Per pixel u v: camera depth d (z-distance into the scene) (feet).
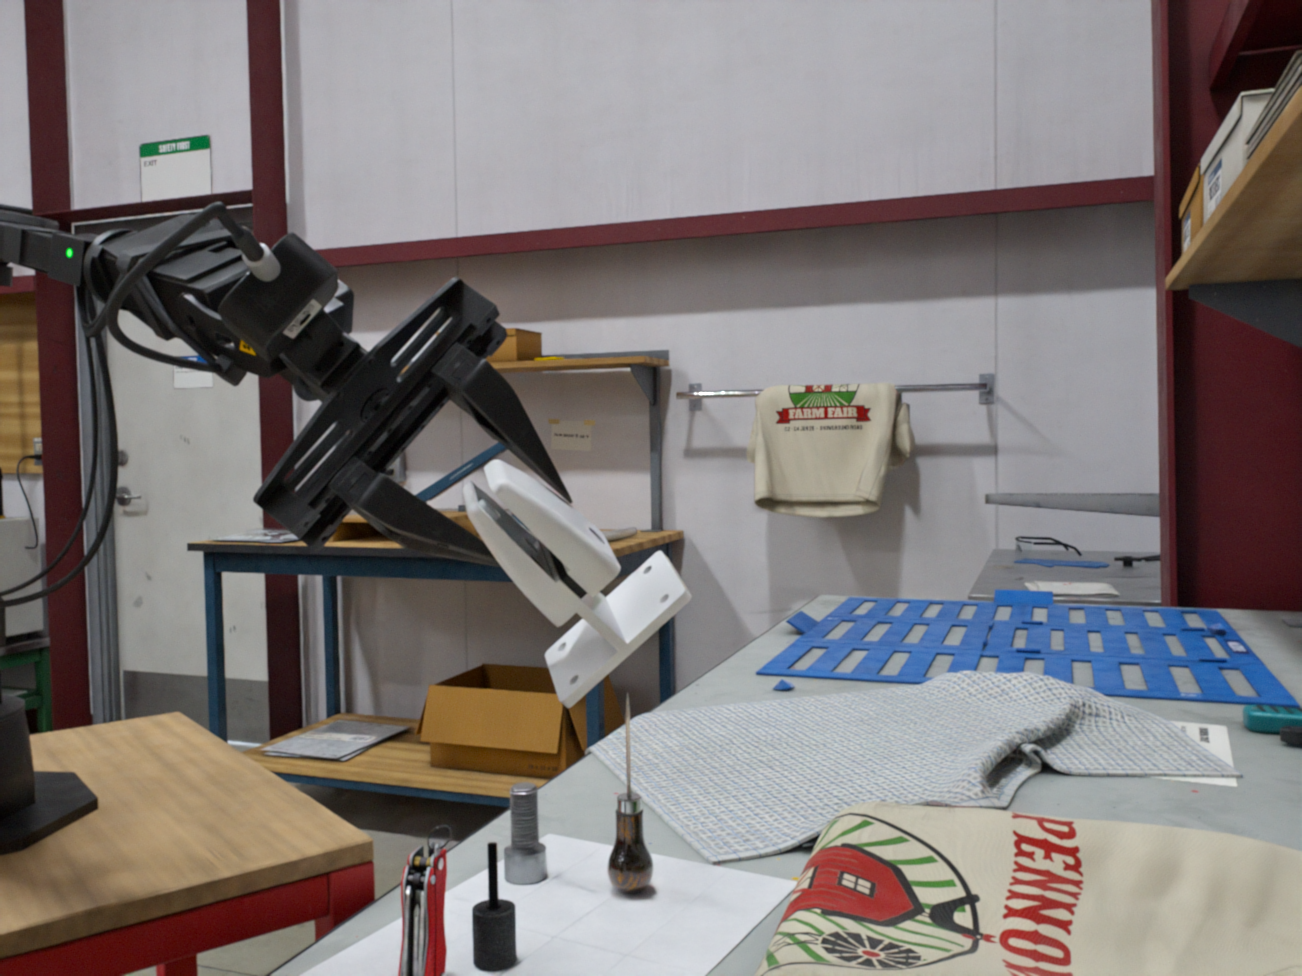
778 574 11.733
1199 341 6.696
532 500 1.635
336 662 13.464
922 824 2.255
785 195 11.514
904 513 11.245
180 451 14.669
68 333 14.777
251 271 1.507
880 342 11.248
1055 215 10.616
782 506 10.987
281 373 1.872
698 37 11.758
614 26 12.080
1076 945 1.922
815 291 11.453
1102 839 2.186
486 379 1.754
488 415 1.749
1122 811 2.956
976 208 10.239
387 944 2.239
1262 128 3.405
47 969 2.105
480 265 12.788
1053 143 10.592
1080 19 10.458
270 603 13.341
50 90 14.511
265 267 1.485
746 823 2.882
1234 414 6.650
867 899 1.987
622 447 12.282
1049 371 10.701
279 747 11.843
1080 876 2.112
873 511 10.613
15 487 15.485
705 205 11.819
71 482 14.823
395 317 13.216
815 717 3.949
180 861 2.382
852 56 11.209
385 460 1.843
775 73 11.490
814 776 3.262
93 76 14.648
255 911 2.348
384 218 13.204
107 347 15.019
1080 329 10.587
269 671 13.325
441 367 1.791
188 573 14.719
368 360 1.744
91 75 14.659
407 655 13.383
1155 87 6.814
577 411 12.451
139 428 14.893
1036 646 5.162
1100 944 1.941
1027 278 10.731
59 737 3.412
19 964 2.076
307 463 1.774
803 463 10.958
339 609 13.693
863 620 5.964
